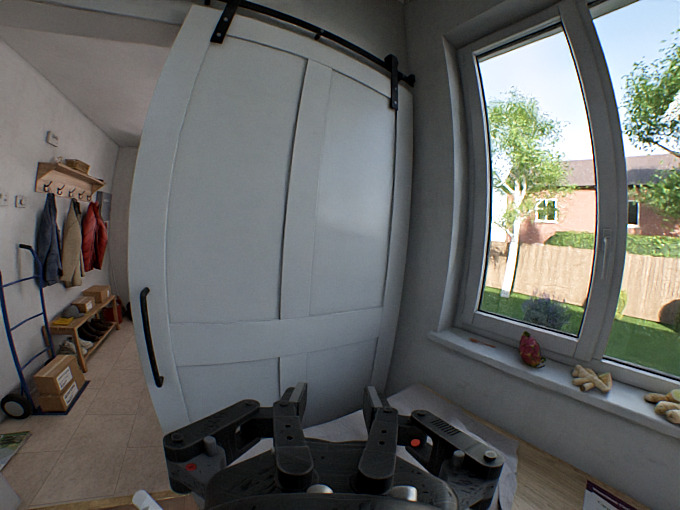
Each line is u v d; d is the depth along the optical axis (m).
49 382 0.614
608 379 0.289
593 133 0.375
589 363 0.390
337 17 0.688
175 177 0.472
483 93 0.739
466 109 0.819
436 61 0.785
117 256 2.205
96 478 0.430
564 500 0.193
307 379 0.752
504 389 0.545
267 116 0.579
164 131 0.426
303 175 0.656
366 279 0.844
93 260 1.589
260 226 0.615
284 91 0.591
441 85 0.786
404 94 0.853
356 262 0.809
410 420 0.095
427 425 0.083
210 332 0.552
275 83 0.571
